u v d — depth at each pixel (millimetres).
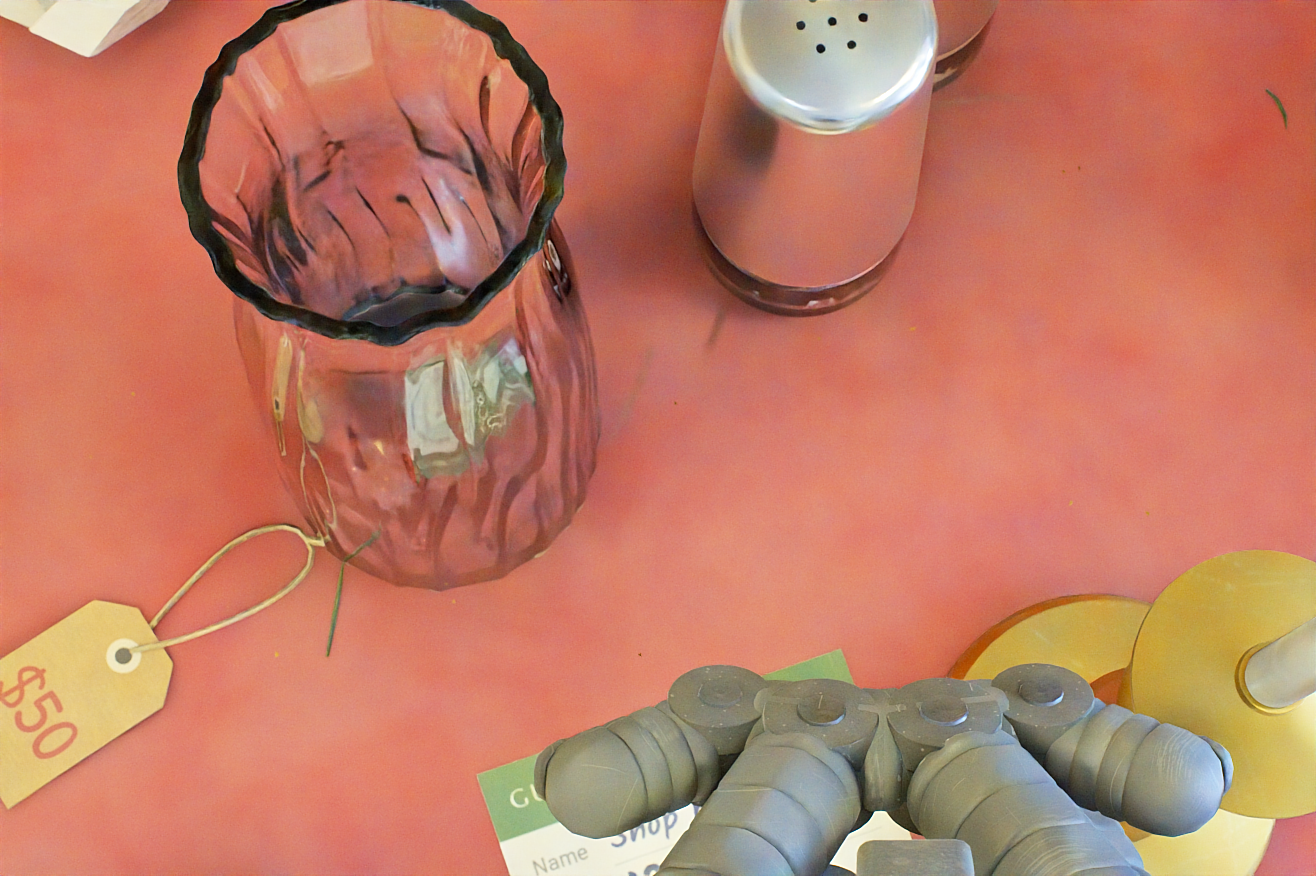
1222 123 669
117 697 623
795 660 633
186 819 619
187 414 642
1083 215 662
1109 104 669
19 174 655
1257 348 655
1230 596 476
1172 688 472
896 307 655
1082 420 649
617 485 641
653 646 632
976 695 387
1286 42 675
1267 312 658
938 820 371
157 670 624
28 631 628
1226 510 645
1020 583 639
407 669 629
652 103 665
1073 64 672
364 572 634
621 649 632
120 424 641
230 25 666
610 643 632
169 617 630
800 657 633
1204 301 658
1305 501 646
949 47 631
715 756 384
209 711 625
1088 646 621
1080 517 643
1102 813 383
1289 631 474
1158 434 649
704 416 646
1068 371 652
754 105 531
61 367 644
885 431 647
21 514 635
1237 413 651
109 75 662
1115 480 646
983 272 657
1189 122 669
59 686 623
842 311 654
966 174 663
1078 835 358
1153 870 609
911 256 658
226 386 644
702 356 650
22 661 624
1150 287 658
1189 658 473
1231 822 613
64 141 658
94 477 638
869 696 387
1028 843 357
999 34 673
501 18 669
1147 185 664
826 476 644
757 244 600
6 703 622
